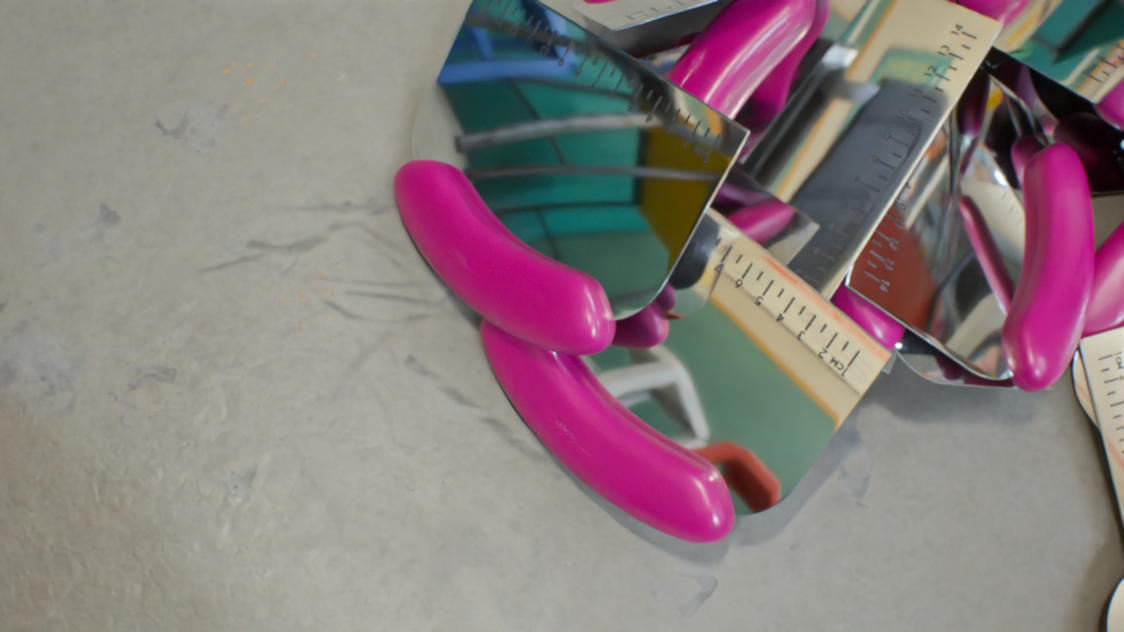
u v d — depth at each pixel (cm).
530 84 51.2
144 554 50.2
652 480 48.1
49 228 54.3
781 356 46.4
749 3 51.6
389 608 50.1
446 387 52.9
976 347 48.3
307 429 52.1
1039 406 53.8
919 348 48.8
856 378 44.9
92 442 51.5
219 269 54.1
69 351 52.6
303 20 58.0
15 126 55.8
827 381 45.5
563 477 52.0
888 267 47.6
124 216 54.6
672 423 48.8
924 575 51.4
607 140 48.5
